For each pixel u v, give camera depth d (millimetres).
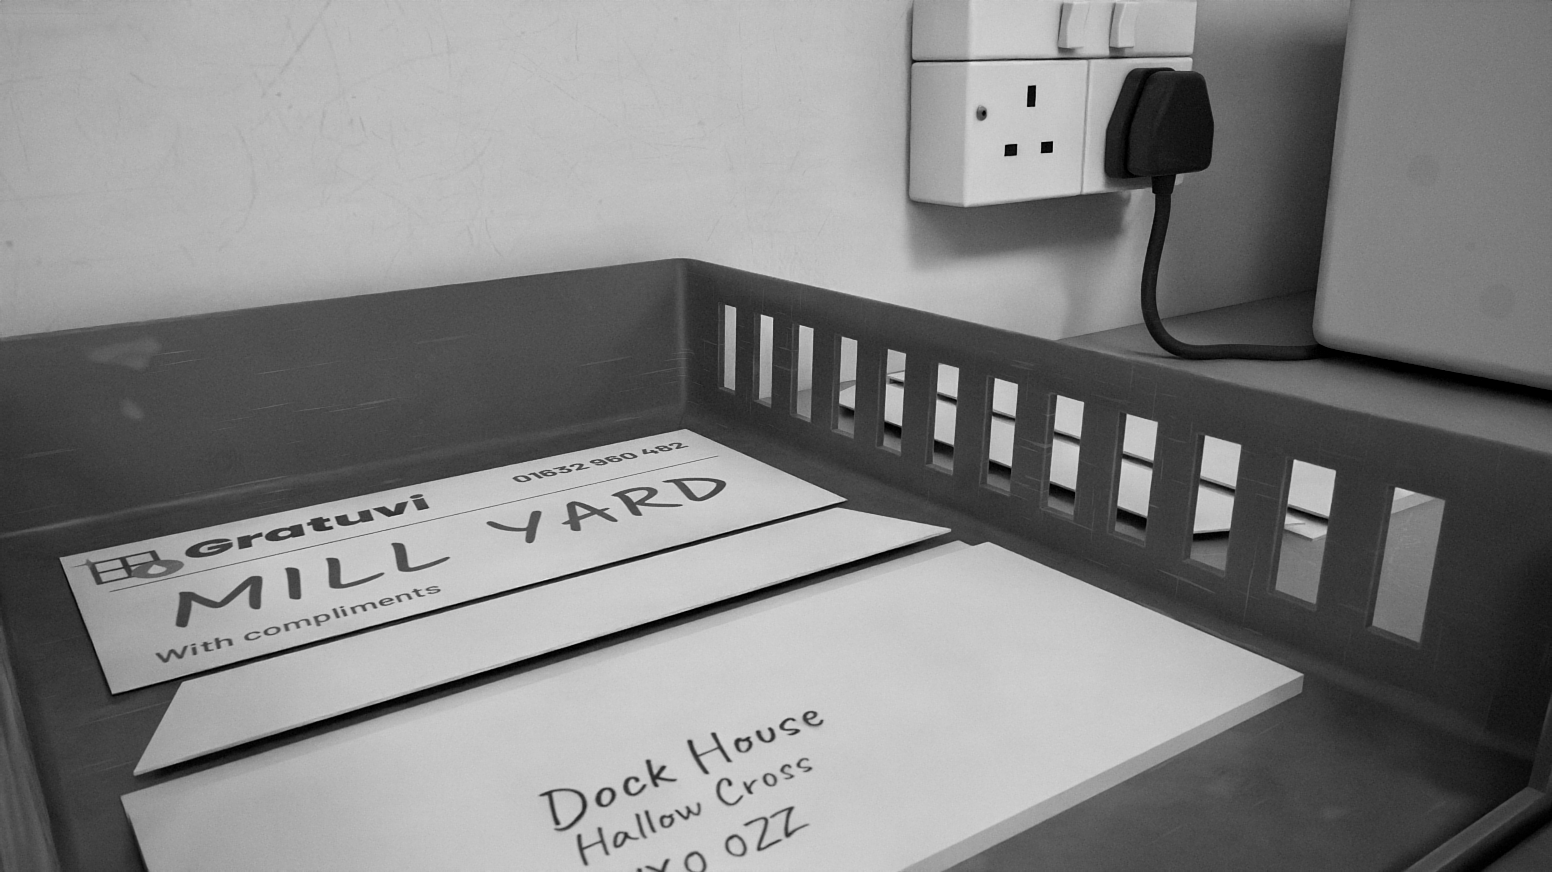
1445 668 258
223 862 214
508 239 454
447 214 438
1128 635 291
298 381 411
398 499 398
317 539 366
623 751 246
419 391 435
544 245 462
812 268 537
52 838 197
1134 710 258
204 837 221
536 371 459
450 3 421
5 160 359
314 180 410
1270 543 288
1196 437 301
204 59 383
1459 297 514
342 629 307
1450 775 241
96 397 377
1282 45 687
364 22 407
